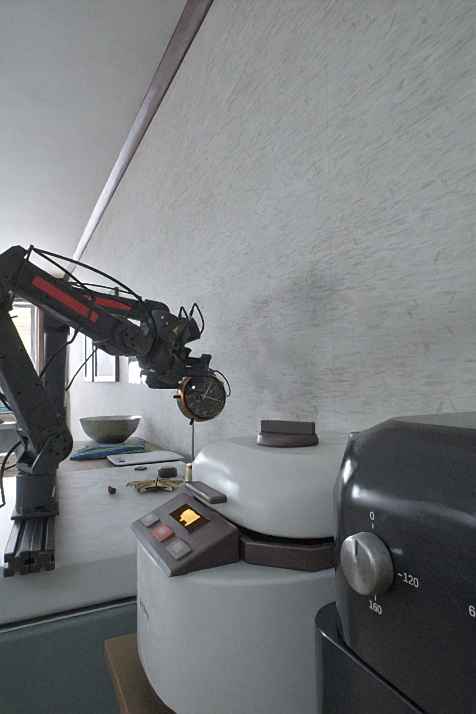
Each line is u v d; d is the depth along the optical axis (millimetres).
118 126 2183
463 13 624
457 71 631
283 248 1037
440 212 654
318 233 917
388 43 748
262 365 1123
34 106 2017
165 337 916
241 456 495
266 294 1107
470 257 611
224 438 1326
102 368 3111
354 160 821
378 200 766
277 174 1062
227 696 392
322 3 910
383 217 755
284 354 1031
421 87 687
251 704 390
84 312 818
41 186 2840
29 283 758
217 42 1382
